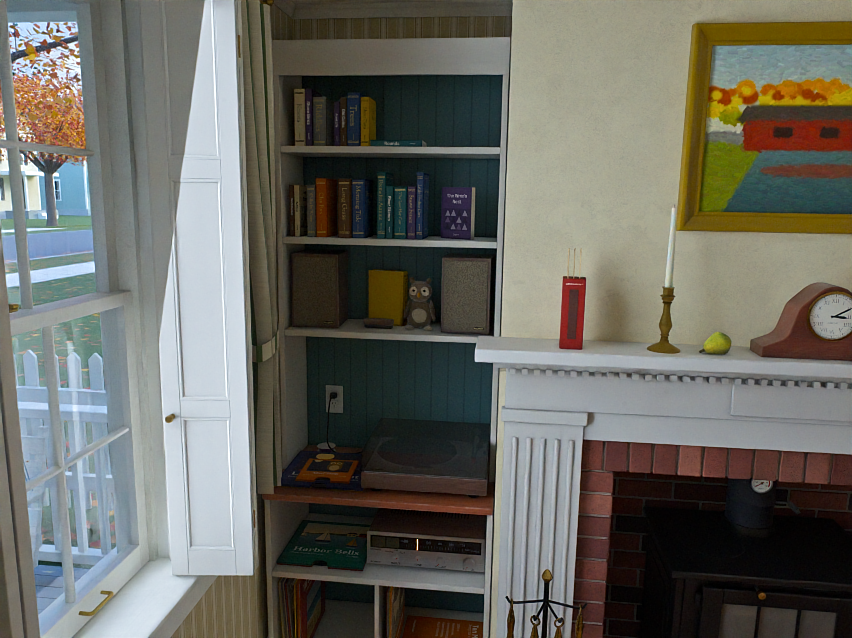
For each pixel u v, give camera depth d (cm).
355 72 220.6
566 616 214.6
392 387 265.2
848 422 193.6
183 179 158.2
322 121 227.3
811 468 199.7
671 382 197.7
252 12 181.7
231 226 160.3
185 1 151.7
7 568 88.0
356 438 270.8
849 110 181.6
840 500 248.8
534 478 207.9
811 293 180.6
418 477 225.8
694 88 182.7
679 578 207.9
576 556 213.5
